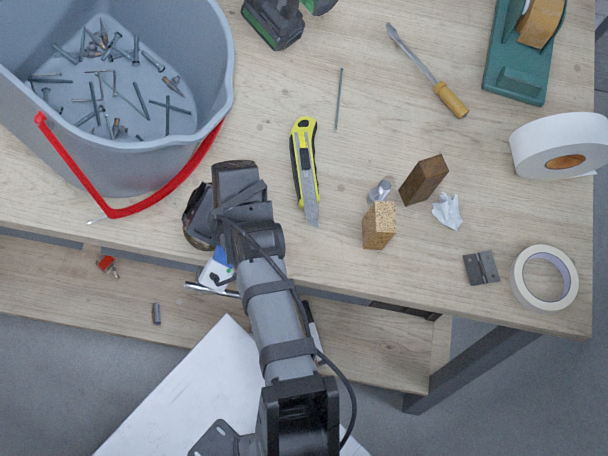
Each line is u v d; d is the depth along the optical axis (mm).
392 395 2649
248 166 1554
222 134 1907
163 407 1733
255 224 1495
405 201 1886
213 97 1758
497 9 2071
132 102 1906
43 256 2460
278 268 1436
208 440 1711
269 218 1541
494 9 2095
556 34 2089
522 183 1943
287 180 1886
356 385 2648
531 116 2004
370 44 2025
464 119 1983
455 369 2286
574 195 1947
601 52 2914
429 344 2491
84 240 1810
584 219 1929
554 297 1859
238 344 1792
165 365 2608
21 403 2527
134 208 1787
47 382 2555
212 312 2456
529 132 1853
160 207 1834
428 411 2644
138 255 1932
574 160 1908
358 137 1939
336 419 1335
